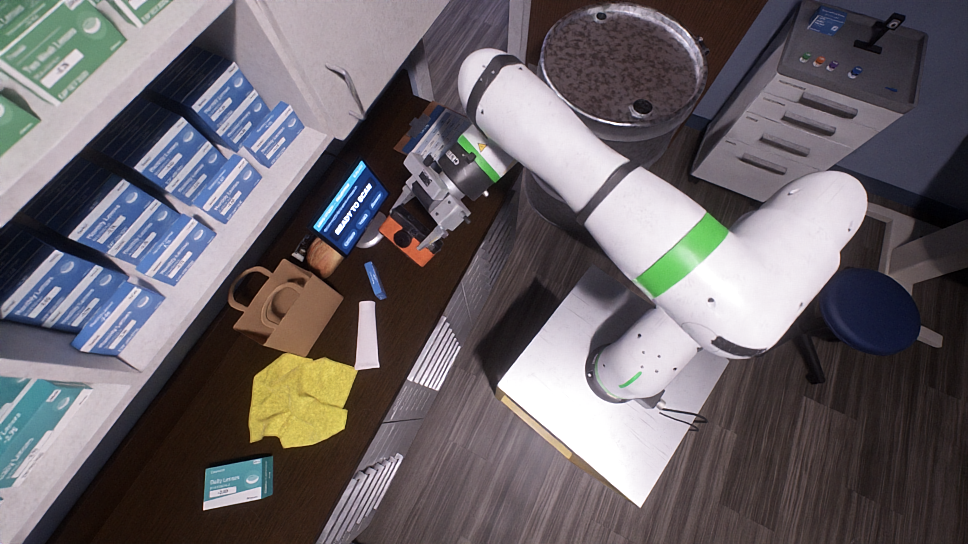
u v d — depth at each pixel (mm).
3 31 330
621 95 1435
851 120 1511
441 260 1100
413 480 1756
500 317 2009
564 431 979
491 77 510
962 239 1694
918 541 1649
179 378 906
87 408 510
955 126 1764
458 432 1822
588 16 1578
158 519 890
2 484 460
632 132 1406
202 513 892
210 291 572
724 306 428
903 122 1847
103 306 503
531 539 1671
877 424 1809
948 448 1770
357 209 1036
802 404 1844
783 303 422
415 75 1295
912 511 1687
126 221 533
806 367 1902
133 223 543
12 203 344
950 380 1872
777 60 1554
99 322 496
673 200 454
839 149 1631
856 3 1559
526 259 2119
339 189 969
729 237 446
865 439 1788
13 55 329
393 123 1269
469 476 1758
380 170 1207
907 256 1926
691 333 474
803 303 437
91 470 820
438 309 1051
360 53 617
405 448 1624
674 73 1468
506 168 686
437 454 1791
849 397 1852
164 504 900
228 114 602
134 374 515
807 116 1575
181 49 413
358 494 1052
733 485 1731
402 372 995
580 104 1423
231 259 583
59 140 355
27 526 471
